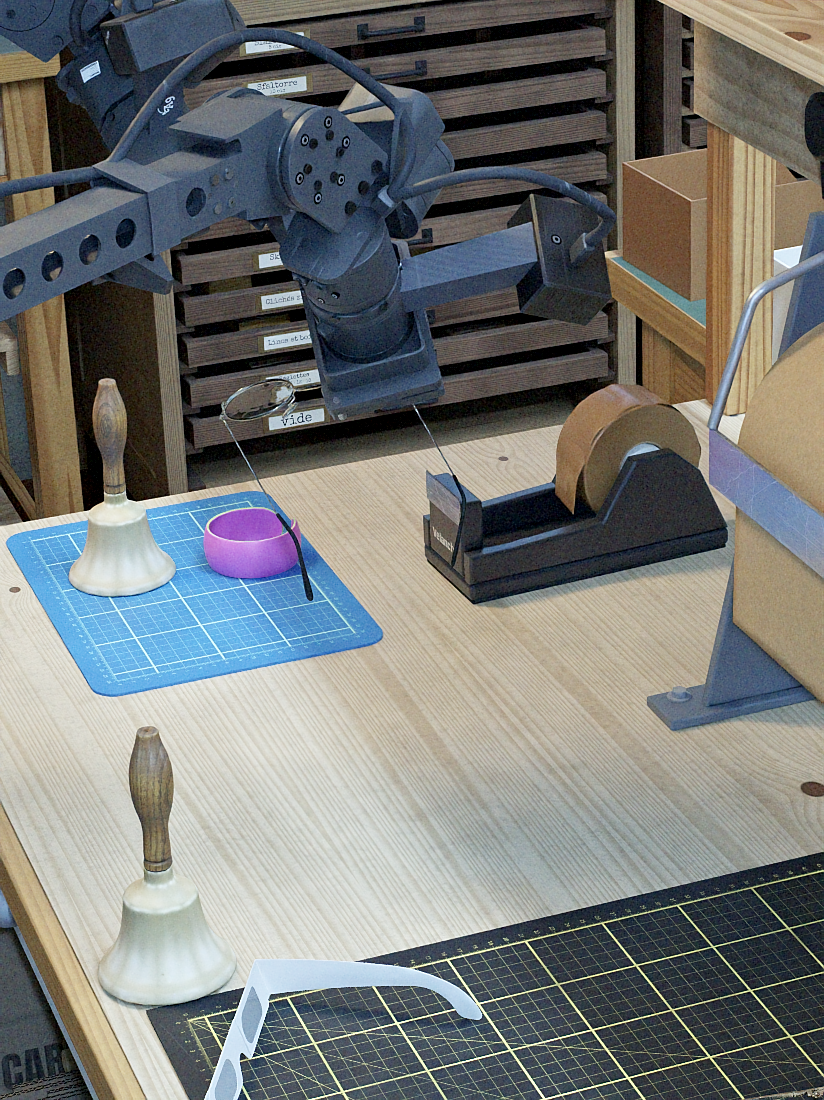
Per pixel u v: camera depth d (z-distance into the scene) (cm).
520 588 211.5
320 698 198.1
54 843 181.4
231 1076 155.1
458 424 432.2
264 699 198.2
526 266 163.2
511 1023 160.9
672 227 268.2
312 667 202.4
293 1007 163.2
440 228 405.3
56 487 395.4
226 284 406.8
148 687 200.0
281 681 200.6
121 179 146.3
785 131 218.9
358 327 164.2
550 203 165.1
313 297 162.8
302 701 197.8
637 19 414.5
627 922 170.1
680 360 276.6
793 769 186.6
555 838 179.7
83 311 441.1
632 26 403.2
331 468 234.8
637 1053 157.8
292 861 178.4
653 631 205.6
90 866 178.7
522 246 163.6
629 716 194.1
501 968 166.1
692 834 179.6
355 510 226.9
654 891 173.1
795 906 171.0
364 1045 159.5
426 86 412.1
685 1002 162.2
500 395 442.3
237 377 403.2
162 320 395.1
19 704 198.9
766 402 179.7
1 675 203.0
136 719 196.2
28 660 205.0
